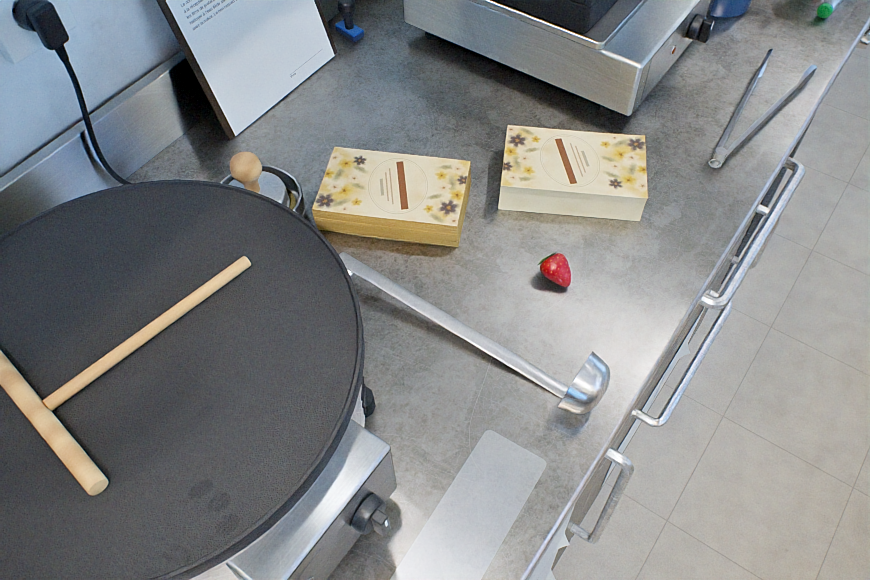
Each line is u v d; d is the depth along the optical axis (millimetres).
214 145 1017
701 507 1622
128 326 650
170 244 703
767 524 1597
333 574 684
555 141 950
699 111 1036
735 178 961
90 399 609
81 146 901
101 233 713
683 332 1282
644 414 1251
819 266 1992
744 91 1058
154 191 743
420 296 864
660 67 1007
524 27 1000
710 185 955
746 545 1573
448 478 735
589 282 870
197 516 551
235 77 997
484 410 777
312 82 1090
